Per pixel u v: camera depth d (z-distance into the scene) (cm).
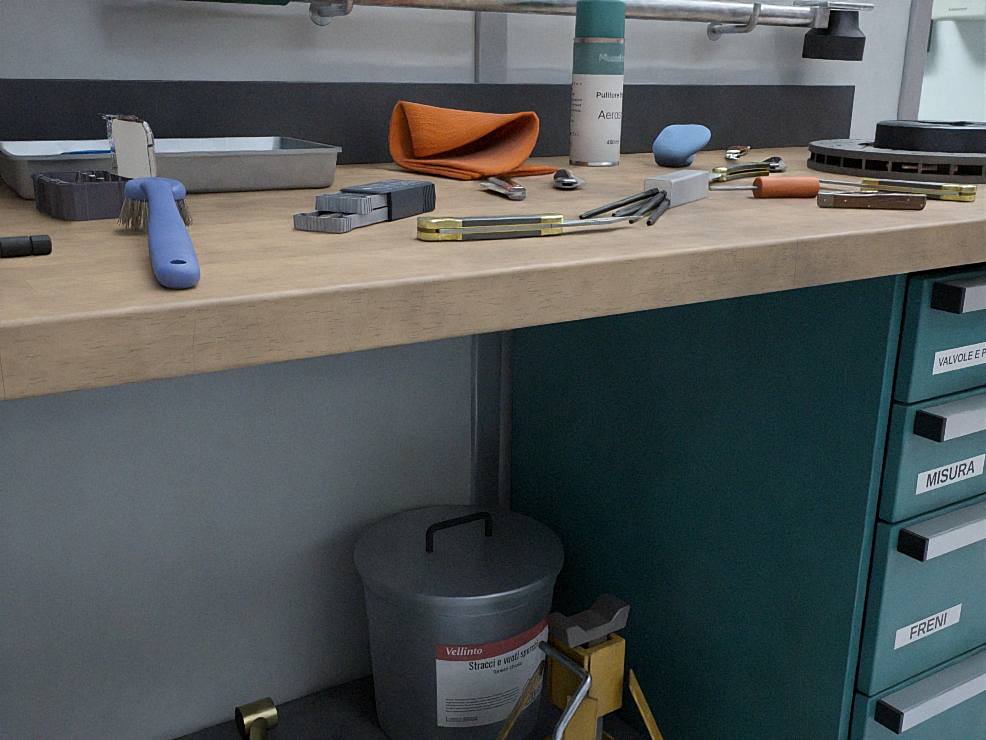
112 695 133.4
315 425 139.8
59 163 90.8
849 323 100.0
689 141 130.9
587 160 132.3
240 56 122.4
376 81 132.4
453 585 124.5
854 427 101.2
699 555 122.8
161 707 137.6
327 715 140.1
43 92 109.4
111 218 81.5
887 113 187.6
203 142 113.8
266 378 134.2
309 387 137.9
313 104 125.7
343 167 126.3
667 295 71.6
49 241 65.5
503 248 70.9
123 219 74.7
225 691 142.3
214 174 97.9
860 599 104.5
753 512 114.3
